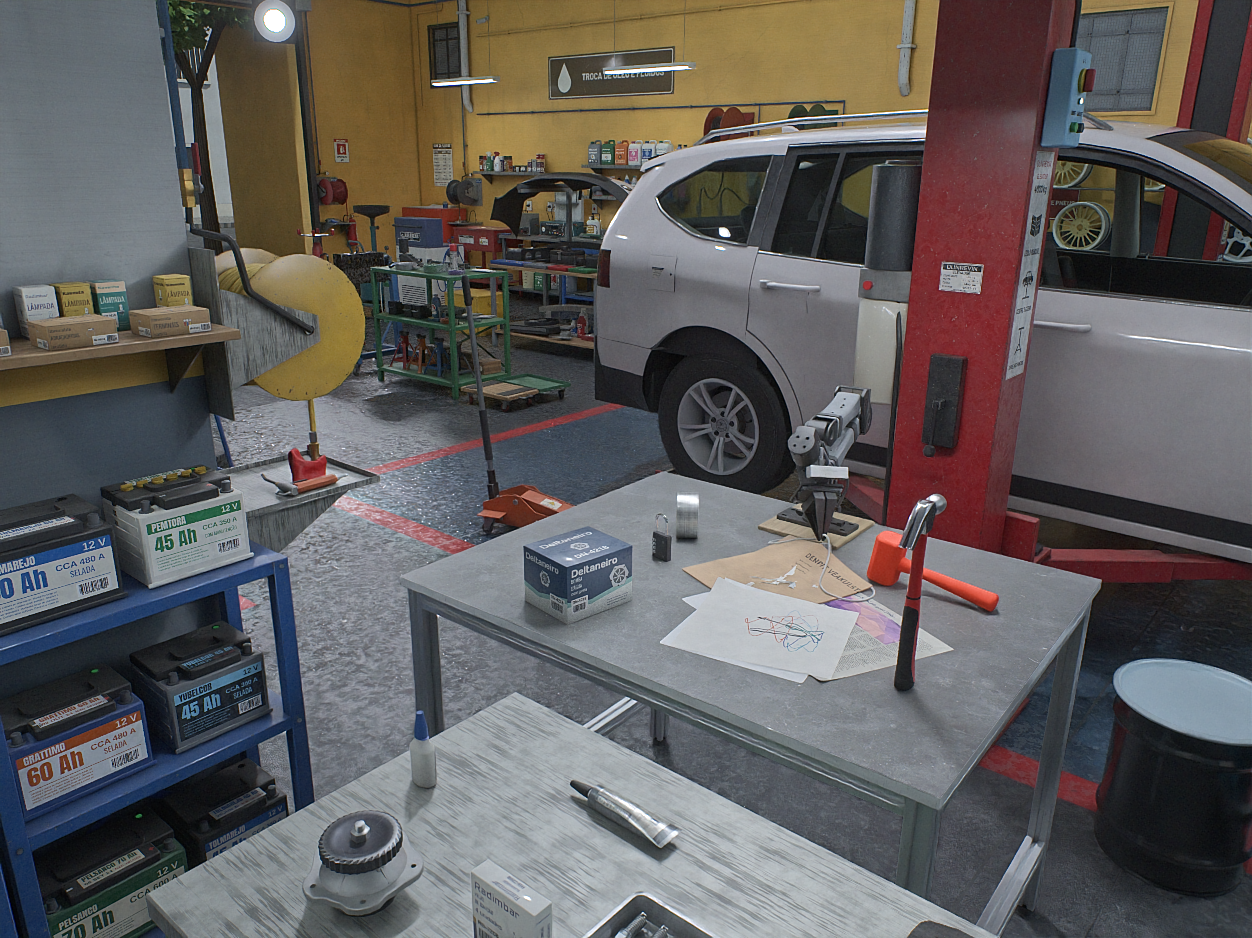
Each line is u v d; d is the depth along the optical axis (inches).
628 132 440.33
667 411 177.73
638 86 430.46
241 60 633.11
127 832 80.30
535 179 336.16
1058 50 94.86
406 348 302.36
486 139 501.44
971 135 100.36
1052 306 127.06
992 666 65.17
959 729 57.76
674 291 166.04
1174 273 174.69
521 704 59.47
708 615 71.89
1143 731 90.71
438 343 289.81
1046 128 97.12
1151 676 97.39
